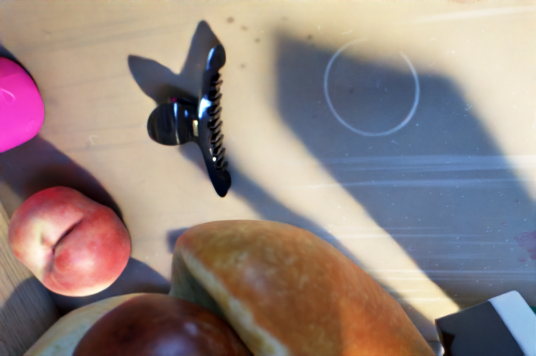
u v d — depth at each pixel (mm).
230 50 362
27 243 397
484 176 383
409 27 335
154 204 448
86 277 413
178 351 62
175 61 373
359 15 336
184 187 433
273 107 381
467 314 86
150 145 416
